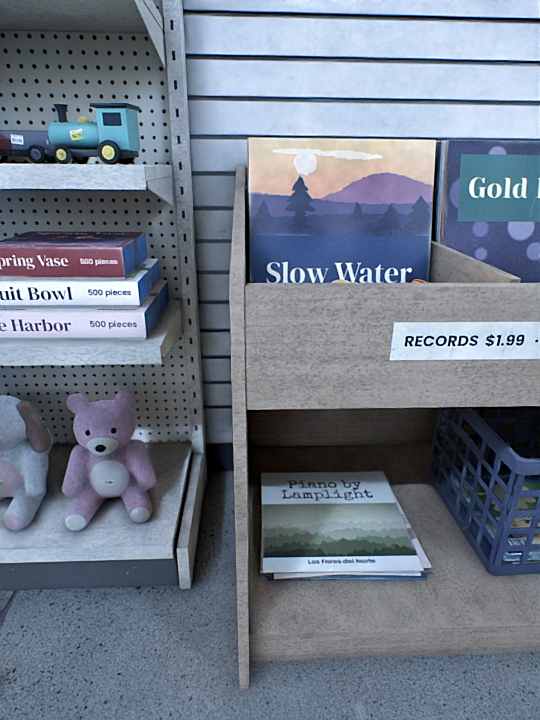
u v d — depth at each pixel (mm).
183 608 991
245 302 556
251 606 862
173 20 902
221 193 1098
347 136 1066
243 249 622
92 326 859
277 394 606
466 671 874
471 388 615
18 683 846
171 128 975
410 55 1005
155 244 1093
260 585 904
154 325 950
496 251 820
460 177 799
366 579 918
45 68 946
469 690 842
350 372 598
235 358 583
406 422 1336
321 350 584
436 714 805
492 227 814
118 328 862
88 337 867
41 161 889
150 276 968
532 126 1071
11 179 724
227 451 1401
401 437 1356
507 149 796
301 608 859
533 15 986
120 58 945
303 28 977
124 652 901
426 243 812
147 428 1288
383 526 1022
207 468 1422
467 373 606
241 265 582
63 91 964
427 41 996
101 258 844
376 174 792
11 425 966
